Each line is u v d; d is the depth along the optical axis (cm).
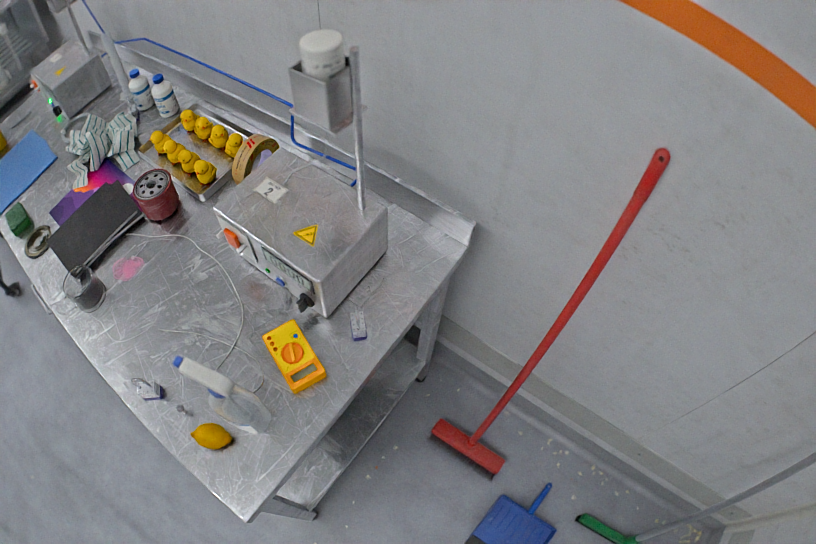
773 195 54.7
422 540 150.3
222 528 149.7
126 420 166.9
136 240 104.6
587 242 91.3
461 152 95.8
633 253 84.8
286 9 92.0
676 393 105.2
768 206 56.6
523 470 162.2
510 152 87.3
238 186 92.9
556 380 140.2
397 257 102.9
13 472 150.1
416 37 79.3
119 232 103.5
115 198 107.4
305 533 150.6
